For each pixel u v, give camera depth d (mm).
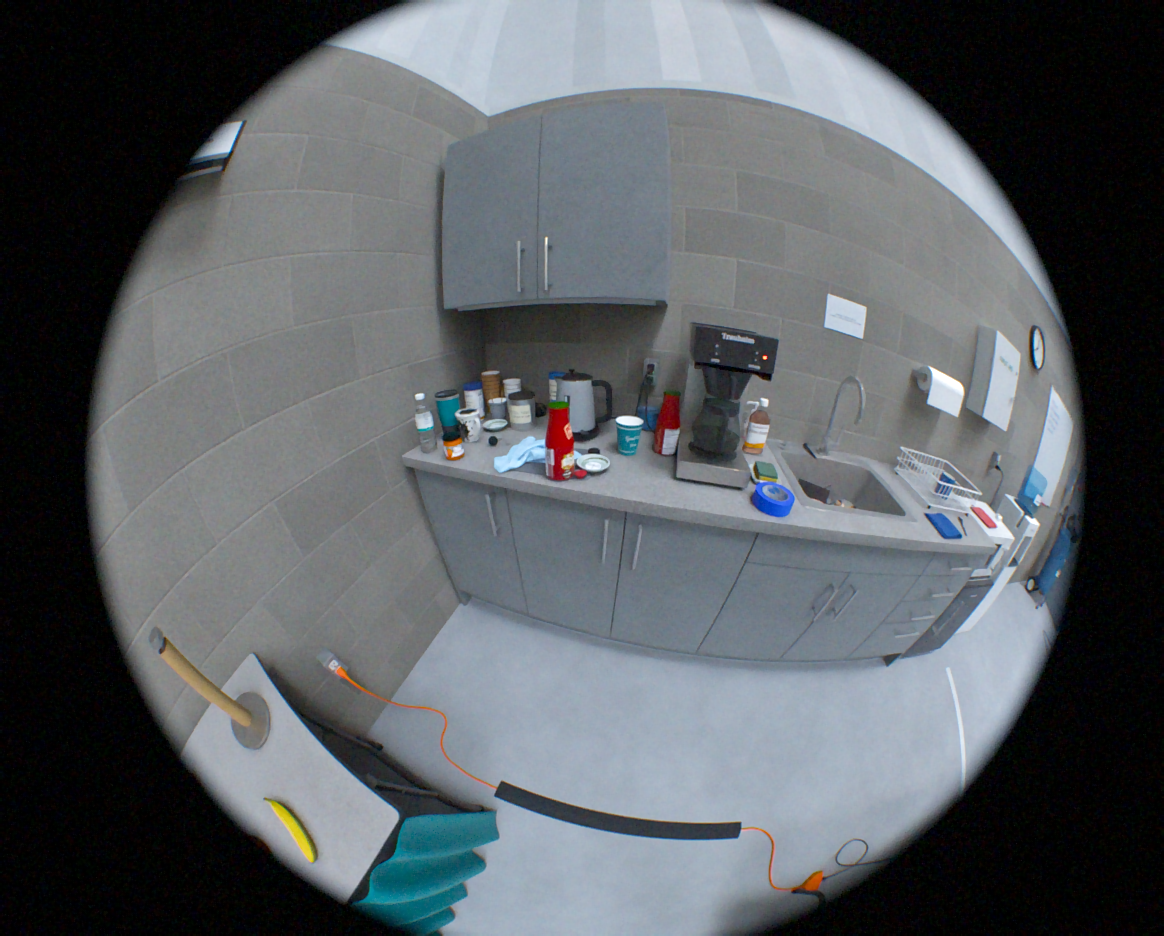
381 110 306
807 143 469
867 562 644
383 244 644
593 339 1186
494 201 715
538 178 651
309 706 487
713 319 1007
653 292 755
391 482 933
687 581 873
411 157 547
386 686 869
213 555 303
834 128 346
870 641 775
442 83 389
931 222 351
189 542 235
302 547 588
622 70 520
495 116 715
